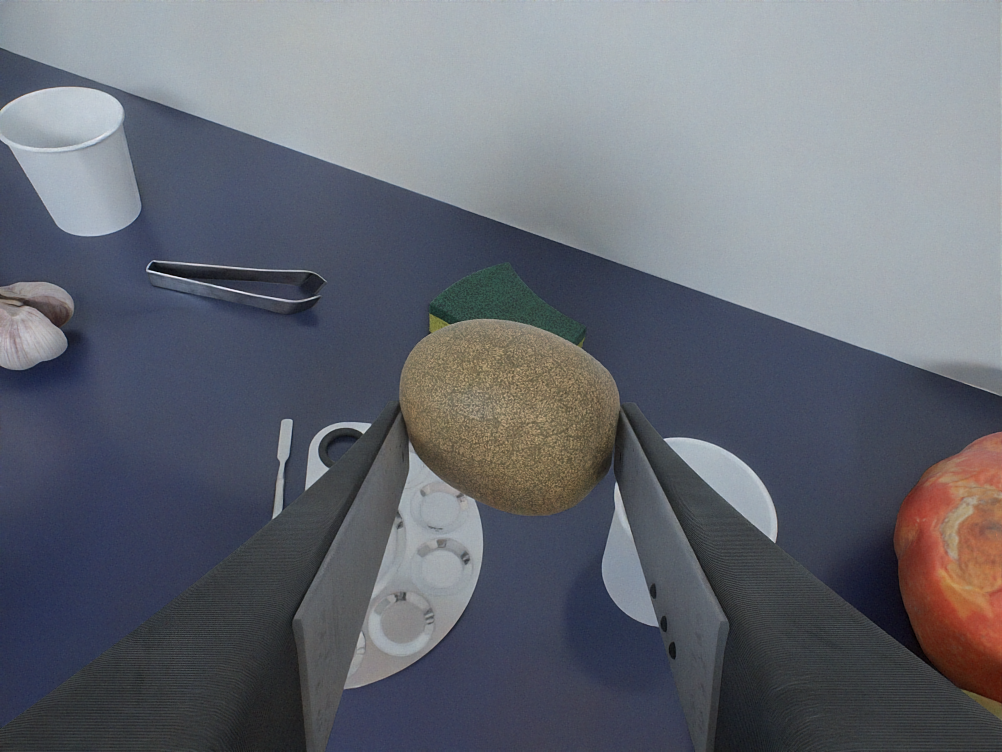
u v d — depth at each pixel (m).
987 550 0.332
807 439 0.470
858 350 0.528
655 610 0.124
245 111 0.601
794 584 0.091
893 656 0.077
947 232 0.447
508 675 0.355
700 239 0.518
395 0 0.480
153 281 0.491
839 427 0.479
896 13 0.378
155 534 0.382
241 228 0.541
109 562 0.370
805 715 0.069
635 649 0.370
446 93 0.515
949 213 0.439
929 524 0.358
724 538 0.103
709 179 0.483
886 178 0.439
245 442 0.424
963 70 0.384
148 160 0.581
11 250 0.502
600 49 0.451
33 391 0.431
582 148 0.504
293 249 0.533
